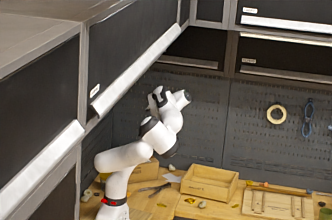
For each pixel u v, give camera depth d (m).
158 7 2.466
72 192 1.697
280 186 3.954
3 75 1.180
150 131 3.003
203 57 3.620
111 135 4.187
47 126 1.446
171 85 3.914
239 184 3.938
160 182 3.881
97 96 1.808
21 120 1.294
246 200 3.700
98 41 1.746
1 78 1.175
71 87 1.574
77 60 1.592
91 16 1.667
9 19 1.555
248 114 3.868
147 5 2.275
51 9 1.716
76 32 1.553
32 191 1.405
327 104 3.750
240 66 3.576
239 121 3.893
